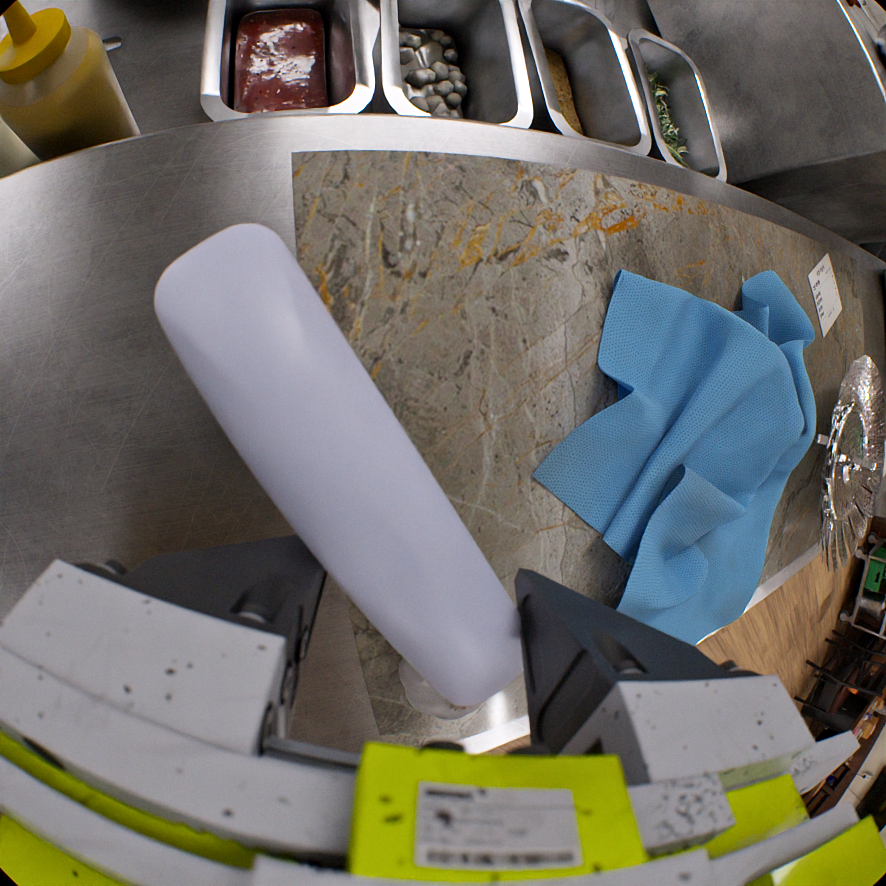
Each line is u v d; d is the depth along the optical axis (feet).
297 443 0.271
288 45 0.799
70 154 0.438
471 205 0.683
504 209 0.704
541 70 0.864
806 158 1.010
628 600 0.809
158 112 0.835
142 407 0.552
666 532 0.895
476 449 0.742
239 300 0.260
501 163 0.691
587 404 0.811
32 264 0.449
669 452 0.815
